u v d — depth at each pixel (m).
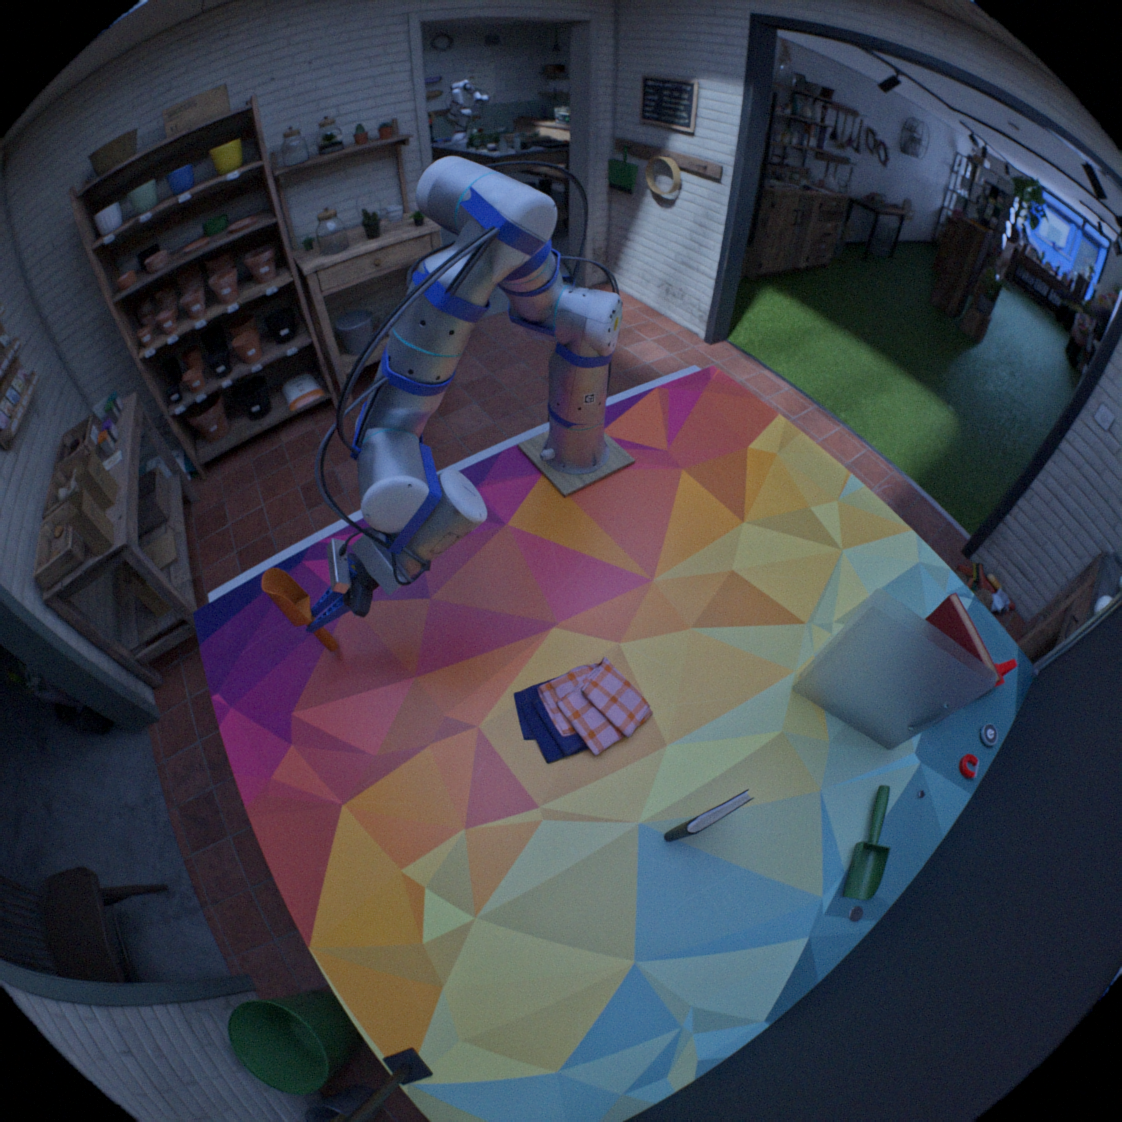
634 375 2.805
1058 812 0.395
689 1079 0.479
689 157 2.224
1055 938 0.208
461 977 0.600
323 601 0.839
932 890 0.551
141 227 1.492
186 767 1.510
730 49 1.531
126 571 1.733
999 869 0.431
